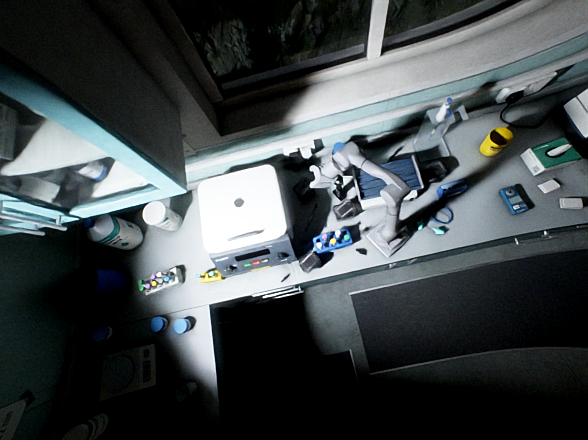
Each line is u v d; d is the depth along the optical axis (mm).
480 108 1461
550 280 2076
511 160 1430
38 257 1368
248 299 2065
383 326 2127
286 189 1547
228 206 1300
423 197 1437
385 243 1297
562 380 1939
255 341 2218
